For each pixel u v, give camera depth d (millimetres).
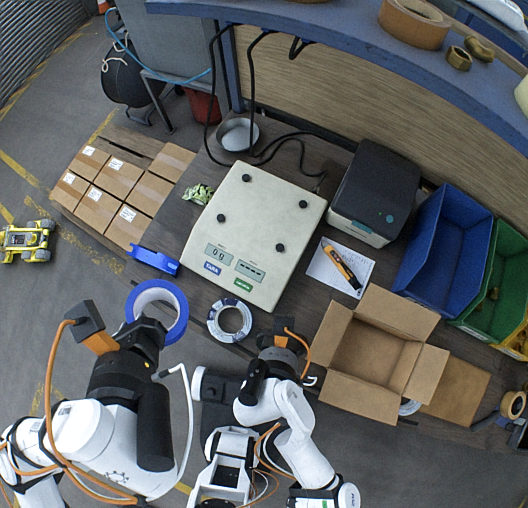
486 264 642
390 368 698
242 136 907
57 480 245
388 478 1261
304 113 809
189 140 1906
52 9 2011
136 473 177
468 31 340
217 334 702
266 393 438
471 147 562
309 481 383
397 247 802
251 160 883
